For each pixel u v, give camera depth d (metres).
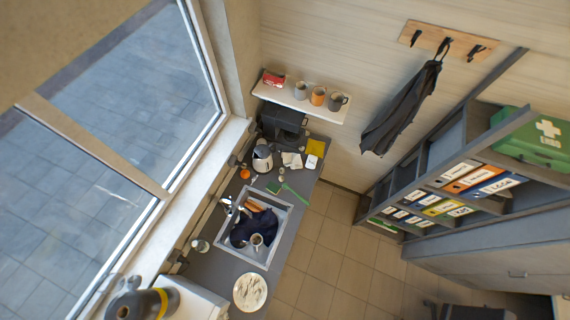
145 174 1.046
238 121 1.557
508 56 0.911
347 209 2.459
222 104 1.441
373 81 1.257
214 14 0.960
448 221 1.562
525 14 0.791
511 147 0.908
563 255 1.021
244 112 1.509
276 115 1.533
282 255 1.404
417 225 1.804
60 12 0.445
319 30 1.141
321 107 1.345
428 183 1.277
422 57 1.047
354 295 2.071
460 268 1.700
